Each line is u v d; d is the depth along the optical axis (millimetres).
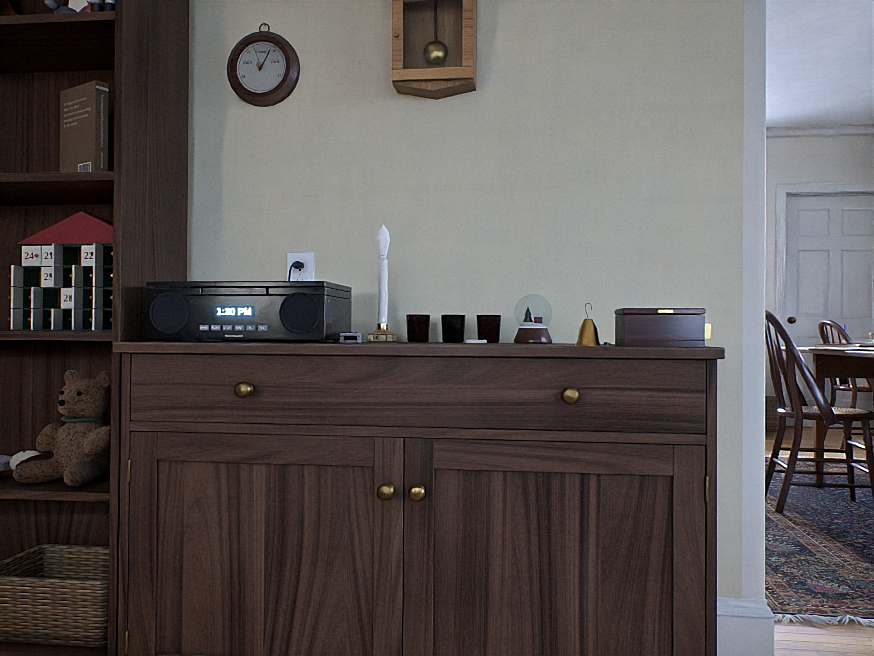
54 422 2050
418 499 1484
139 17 1773
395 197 1982
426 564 1519
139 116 1774
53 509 2048
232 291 1666
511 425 1501
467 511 1518
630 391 1472
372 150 1991
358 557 1545
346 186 1999
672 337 1473
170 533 1597
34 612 1752
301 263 1984
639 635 1473
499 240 1946
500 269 1945
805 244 6866
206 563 1586
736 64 1877
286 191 2019
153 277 1841
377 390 1536
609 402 1477
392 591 1527
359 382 1541
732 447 1868
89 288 1912
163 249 1889
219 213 2042
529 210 1937
